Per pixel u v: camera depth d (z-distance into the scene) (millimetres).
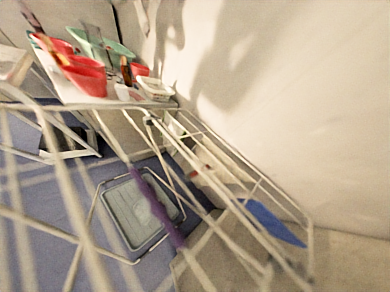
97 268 136
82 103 361
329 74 218
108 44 683
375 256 261
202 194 1105
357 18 174
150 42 545
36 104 420
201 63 404
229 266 432
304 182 353
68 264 559
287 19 221
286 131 319
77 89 394
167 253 721
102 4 574
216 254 521
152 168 1097
